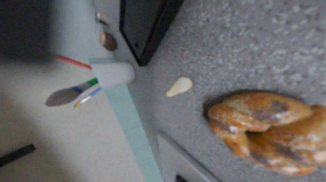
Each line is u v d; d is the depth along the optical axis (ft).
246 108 0.248
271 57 0.225
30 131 0.710
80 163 0.921
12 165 0.647
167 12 0.322
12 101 0.656
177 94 0.530
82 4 0.940
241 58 0.264
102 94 1.071
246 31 0.238
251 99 0.247
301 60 0.197
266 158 0.246
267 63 0.233
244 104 0.254
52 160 0.789
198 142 0.553
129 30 0.532
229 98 0.305
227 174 0.477
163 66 0.529
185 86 0.447
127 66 0.816
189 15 0.324
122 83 0.832
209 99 0.387
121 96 1.242
